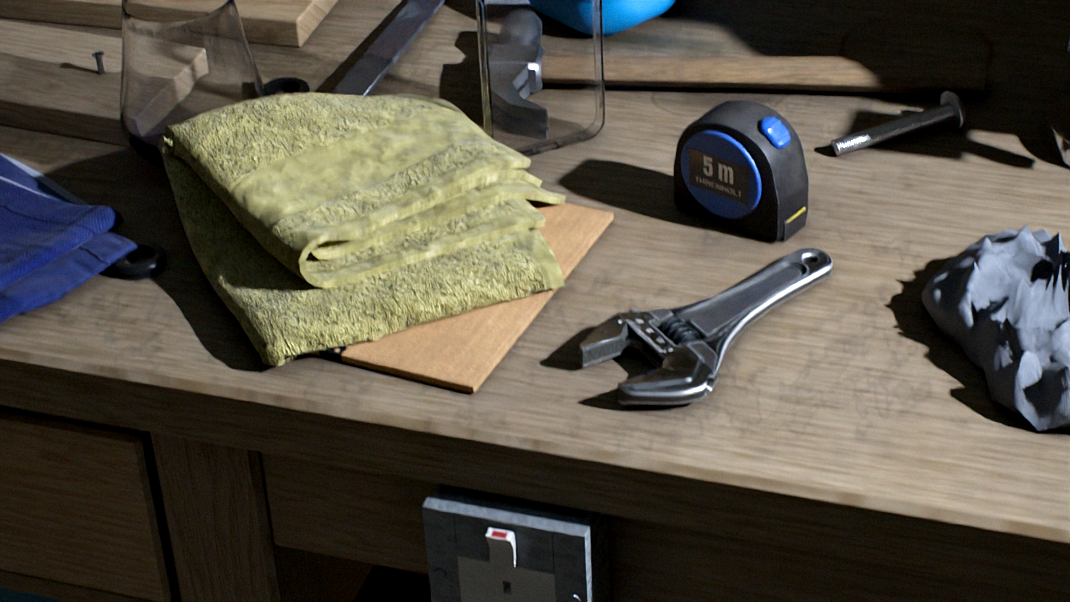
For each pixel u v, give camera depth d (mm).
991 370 1048
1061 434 1023
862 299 1125
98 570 1234
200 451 1153
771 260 1161
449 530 1071
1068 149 1219
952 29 1374
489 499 1070
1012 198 1201
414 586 1978
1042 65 1328
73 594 1264
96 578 1239
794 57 1307
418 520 1132
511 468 1050
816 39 1372
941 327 1090
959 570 994
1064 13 1385
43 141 1311
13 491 1220
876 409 1046
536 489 1053
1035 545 971
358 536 1154
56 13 1440
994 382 1045
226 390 1088
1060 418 1016
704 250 1172
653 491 1028
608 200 1221
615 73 1314
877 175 1229
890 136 1251
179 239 1208
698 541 1075
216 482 1162
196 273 1178
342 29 1417
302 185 1161
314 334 1091
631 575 1103
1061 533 965
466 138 1216
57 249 1177
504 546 1058
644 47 1375
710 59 1311
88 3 1427
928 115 1255
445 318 1120
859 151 1252
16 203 1228
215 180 1157
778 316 1116
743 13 1408
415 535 1139
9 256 1172
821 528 1007
